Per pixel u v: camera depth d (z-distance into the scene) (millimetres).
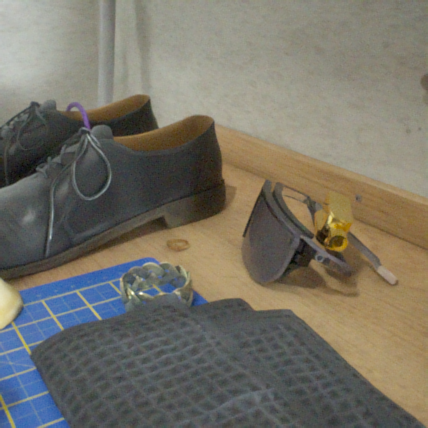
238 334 355
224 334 346
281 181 652
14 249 459
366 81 541
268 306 418
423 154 504
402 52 501
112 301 421
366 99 546
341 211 433
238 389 292
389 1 501
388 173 542
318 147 616
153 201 530
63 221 478
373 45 526
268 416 277
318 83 596
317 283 448
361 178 552
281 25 626
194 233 539
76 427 288
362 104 551
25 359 358
